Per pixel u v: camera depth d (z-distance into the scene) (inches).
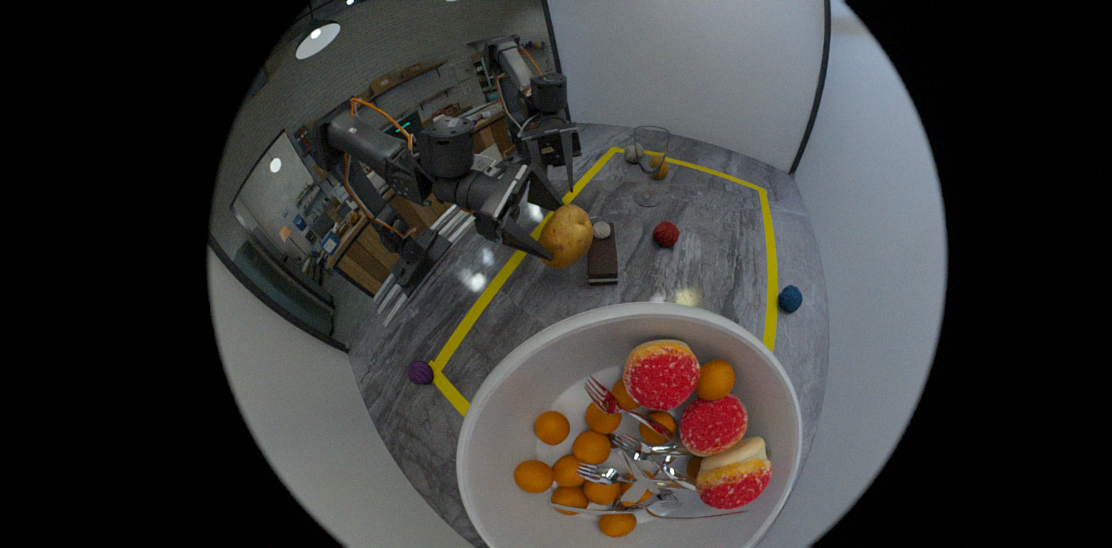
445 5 40.80
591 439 7.56
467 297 15.89
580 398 10.42
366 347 13.69
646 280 14.50
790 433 3.20
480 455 5.45
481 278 16.85
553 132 12.04
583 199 20.90
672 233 14.60
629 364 7.79
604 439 7.72
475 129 44.45
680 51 17.22
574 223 11.36
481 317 14.62
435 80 72.03
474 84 94.24
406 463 7.11
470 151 8.55
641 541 3.27
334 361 10.01
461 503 5.79
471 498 3.63
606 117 32.92
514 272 16.70
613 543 3.44
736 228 15.88
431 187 10.13
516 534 3.12
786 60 8.56
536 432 8.22
